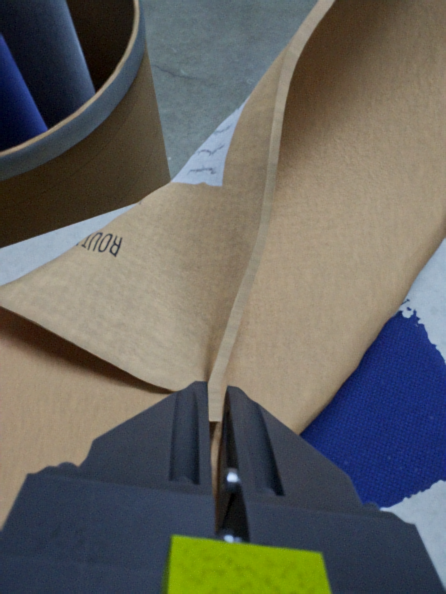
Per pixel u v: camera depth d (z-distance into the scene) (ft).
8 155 1.442
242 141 0.531
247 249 0.523
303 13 4.675
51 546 0.300
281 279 0.611
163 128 4.105
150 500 0.347
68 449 0.595
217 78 4.336
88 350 0.594
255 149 0.513
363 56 0.601
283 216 0.657
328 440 0.639
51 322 0.606
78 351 0.652
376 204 0.629
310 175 0.659
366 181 0.639
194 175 0.609
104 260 0.634
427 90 0.625
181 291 0.602
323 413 0.653
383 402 0.659
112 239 0.643
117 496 0.344
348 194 0.640
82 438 0.596
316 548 0.340
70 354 0.653
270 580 0.270
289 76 0.496
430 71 0.620
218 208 0.561
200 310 0.584
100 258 0.637
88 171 1.705
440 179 0.628
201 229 0.584
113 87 1.562
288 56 0.493
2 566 0.279
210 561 0.273
